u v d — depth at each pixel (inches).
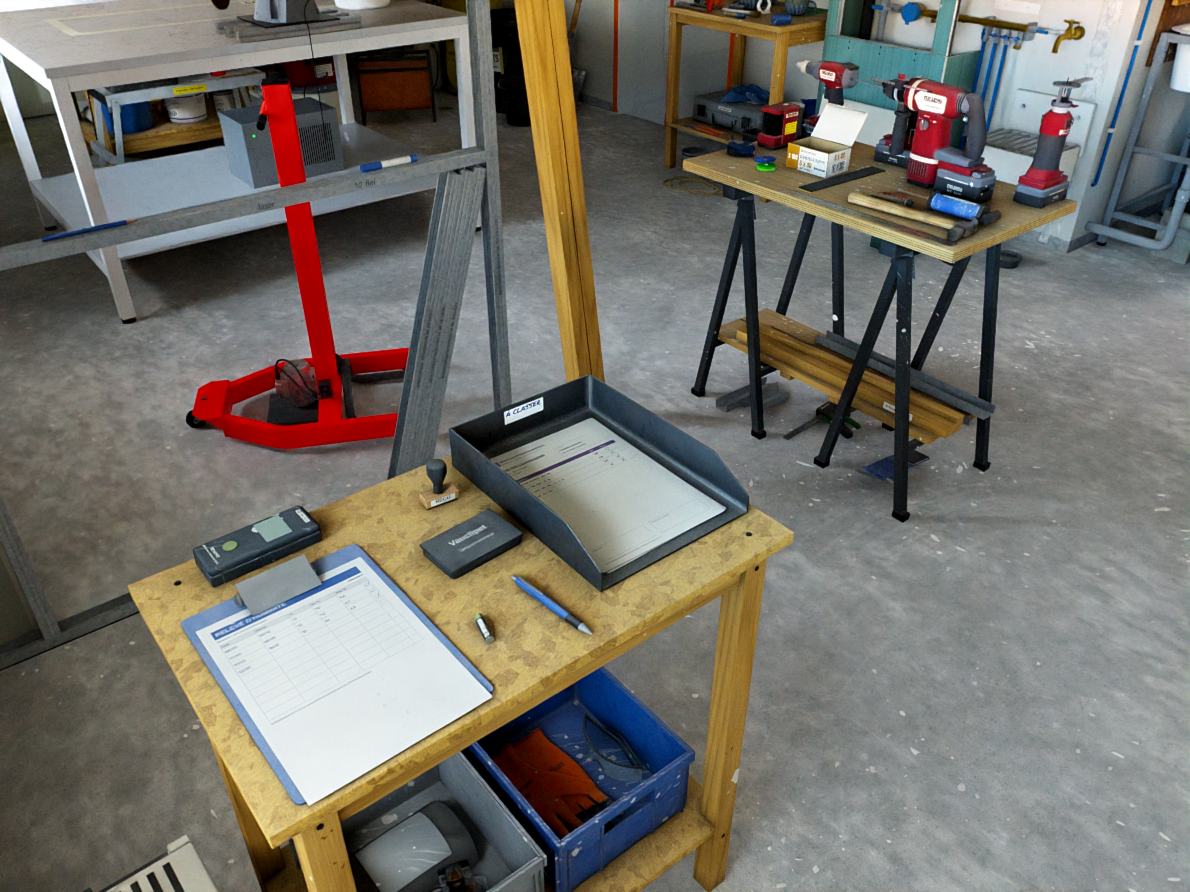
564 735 66.05
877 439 112.07
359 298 145.85
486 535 47.49
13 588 81.34
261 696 39.50
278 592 44.38
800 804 70.47
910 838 68.08
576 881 56.48
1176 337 133.92
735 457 108.99
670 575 45.95
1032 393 120.96
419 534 48.66
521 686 40.07
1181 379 123.86
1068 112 85.92
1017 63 155.35
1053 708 78.01
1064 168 149.95
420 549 47.66
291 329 136.98
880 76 163.94
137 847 67.69
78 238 70.79
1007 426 114.38
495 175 91.43
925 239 82.86
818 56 185.31
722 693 54.37
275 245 164.32
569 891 56.07
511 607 44.11
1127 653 83.13
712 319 113.14
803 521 98.98
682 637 84.95
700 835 60.10
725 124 189.77
